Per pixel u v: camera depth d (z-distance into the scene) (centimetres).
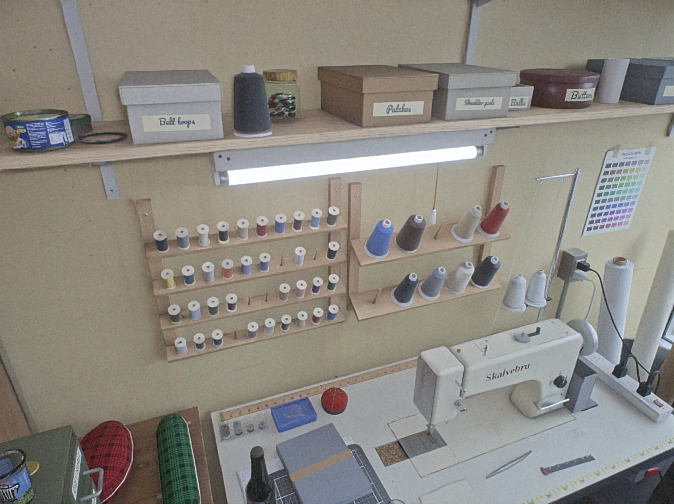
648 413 125.9
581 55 125.4
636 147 149.6
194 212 103.6
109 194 93.9
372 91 81.2
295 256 112.0
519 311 143.5
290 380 136.3
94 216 96.0
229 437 118.3
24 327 100.3
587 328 121.3
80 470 60.1
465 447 116.9
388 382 137.6
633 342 180.6
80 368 109.4
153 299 108.9
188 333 116.4
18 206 89.9
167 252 100.0
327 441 115.2
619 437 120.2
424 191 125.1
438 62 110.4
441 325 150.9
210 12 88.1
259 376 131.1
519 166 134.1
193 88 70.3
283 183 108.7
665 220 172.9
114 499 99.2
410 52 106.6
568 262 156.4
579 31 121.8
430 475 109.6
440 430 121.7
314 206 114.4
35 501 51.3
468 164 126.8
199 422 118.3
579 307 176.1
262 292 119.5
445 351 109.8
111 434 105.1
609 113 104.2
